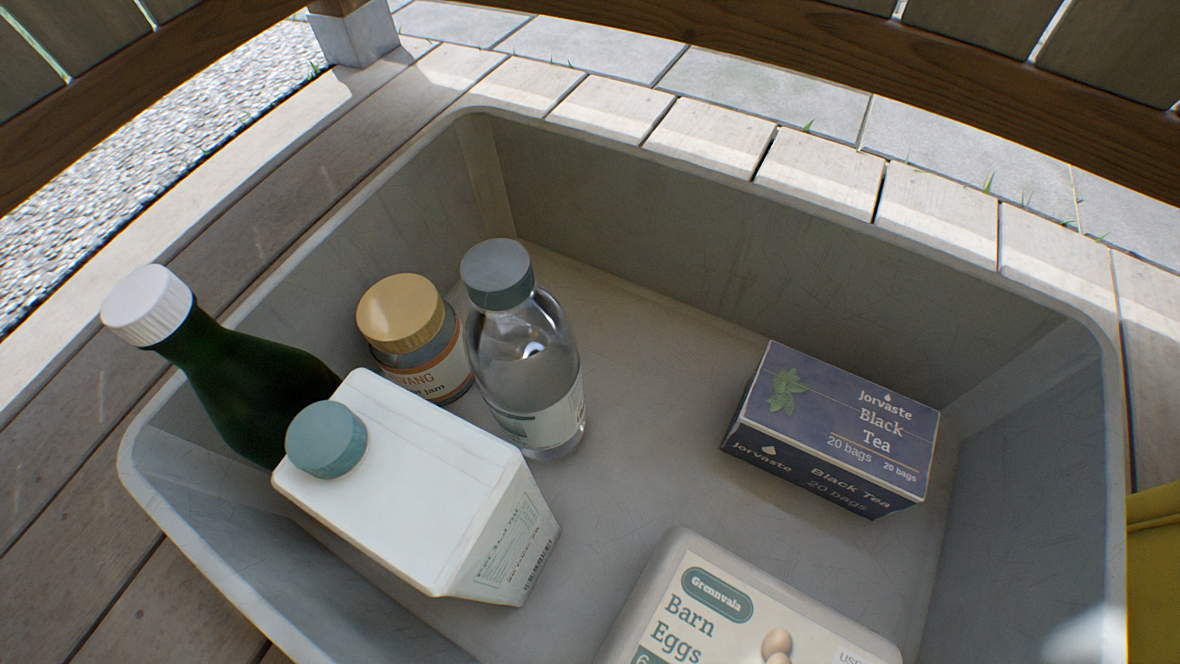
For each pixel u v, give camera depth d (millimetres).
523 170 417
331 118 668
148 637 314
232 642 314
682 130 603
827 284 343
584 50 731
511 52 739
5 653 306
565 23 789
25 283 538
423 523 177
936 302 305
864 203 522
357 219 337
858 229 299
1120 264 463
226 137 675
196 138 683
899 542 328
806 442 302
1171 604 232
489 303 210
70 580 336
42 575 338
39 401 433
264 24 592
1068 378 263
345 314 359
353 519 179
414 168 366
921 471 287
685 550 267
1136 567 263
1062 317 260
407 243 390
